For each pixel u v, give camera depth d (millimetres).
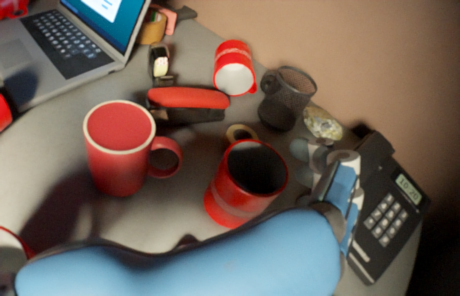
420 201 324
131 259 89
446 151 383
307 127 495
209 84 542
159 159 377
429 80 384
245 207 275
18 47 463
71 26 562
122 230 283
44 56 462
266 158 324
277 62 632
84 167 334
